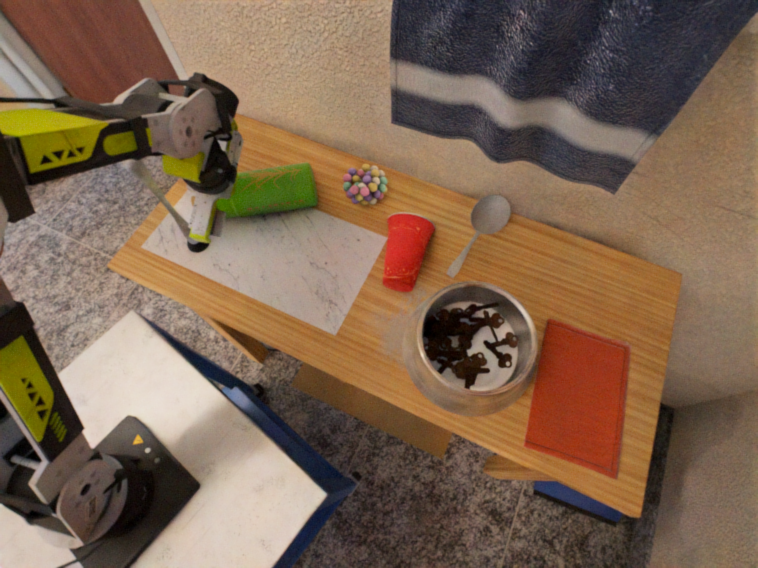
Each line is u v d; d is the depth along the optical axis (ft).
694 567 2.819
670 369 3.204
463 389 1.729
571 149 1.501
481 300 2.059
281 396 4.053
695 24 1.045
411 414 3.904
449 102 1.572
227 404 1.871
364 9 1.764
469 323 2.039
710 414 3.275
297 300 2.133
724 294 2.271
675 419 3.680
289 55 2.166
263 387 3.960
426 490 3.696
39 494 1.185
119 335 2.013
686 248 2.112
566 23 1.176
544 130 1.531
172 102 1.399
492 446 1.834
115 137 1.127
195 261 2.233
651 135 1.344
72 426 1.223
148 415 1.852
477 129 1.646
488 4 1.230
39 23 3.965
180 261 2.233
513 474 2.997
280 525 1.668
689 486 3.177
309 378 4.070
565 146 1.510
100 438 1.811
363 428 3.923
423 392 1.914
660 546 3.216
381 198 2.357
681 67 1.148
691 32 1.064
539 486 3.698
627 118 1.319
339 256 2.243
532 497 3.669
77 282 4.591
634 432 1.855
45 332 4.343
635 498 1.743
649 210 2.010
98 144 1.084
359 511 3.628
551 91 1.390
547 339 2.034
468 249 2.201
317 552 3.499
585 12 1.159
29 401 1.057
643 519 3.483
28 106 4.318
